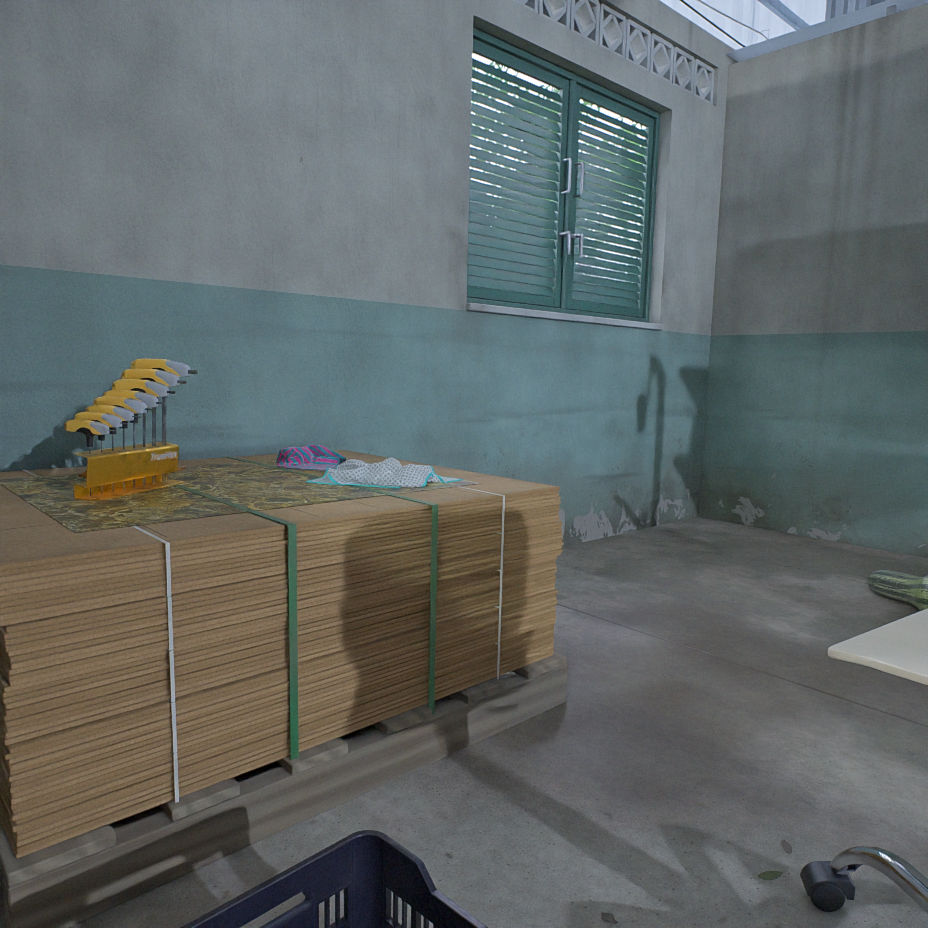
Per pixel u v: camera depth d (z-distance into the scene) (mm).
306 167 2283
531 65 2991
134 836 1076
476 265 2921
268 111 2178
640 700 1791
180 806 1121
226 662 1178
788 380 3737
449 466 2844
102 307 1934
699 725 1668
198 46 2018
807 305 3637
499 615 1596
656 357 3714
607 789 1401
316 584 1262
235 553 1157
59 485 1549
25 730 981
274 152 2206
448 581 1487
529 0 2903
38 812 1002
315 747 1308
